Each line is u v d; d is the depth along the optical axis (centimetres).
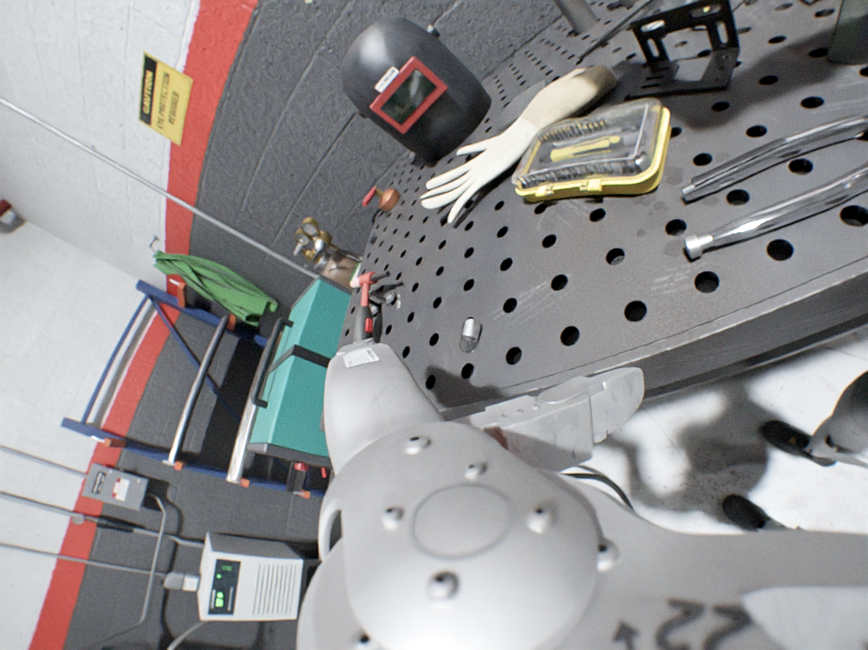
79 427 97.0
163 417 142.8
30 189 80.5
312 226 86.6
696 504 58.8
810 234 9.6
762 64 13.4
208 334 184.5
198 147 81.4
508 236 30.4
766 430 51.9
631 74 25.6
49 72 44.1
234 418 178.4
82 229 109.9
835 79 8.9
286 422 61.7
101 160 77.3
